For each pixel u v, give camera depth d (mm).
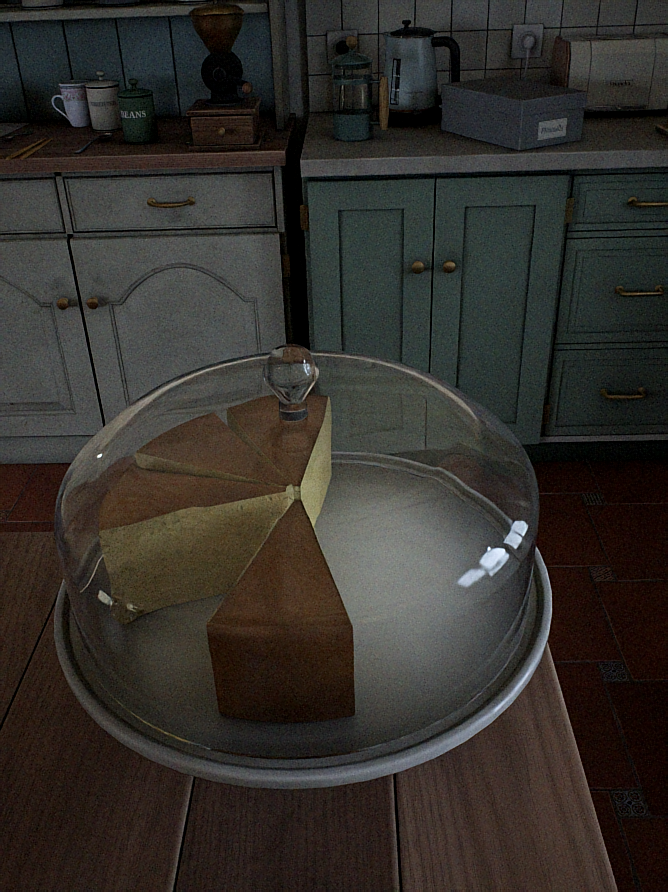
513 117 1948
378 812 485
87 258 2215
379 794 495
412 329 2197
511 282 2134
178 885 452
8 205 2169
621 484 2381
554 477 2422
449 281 2128
